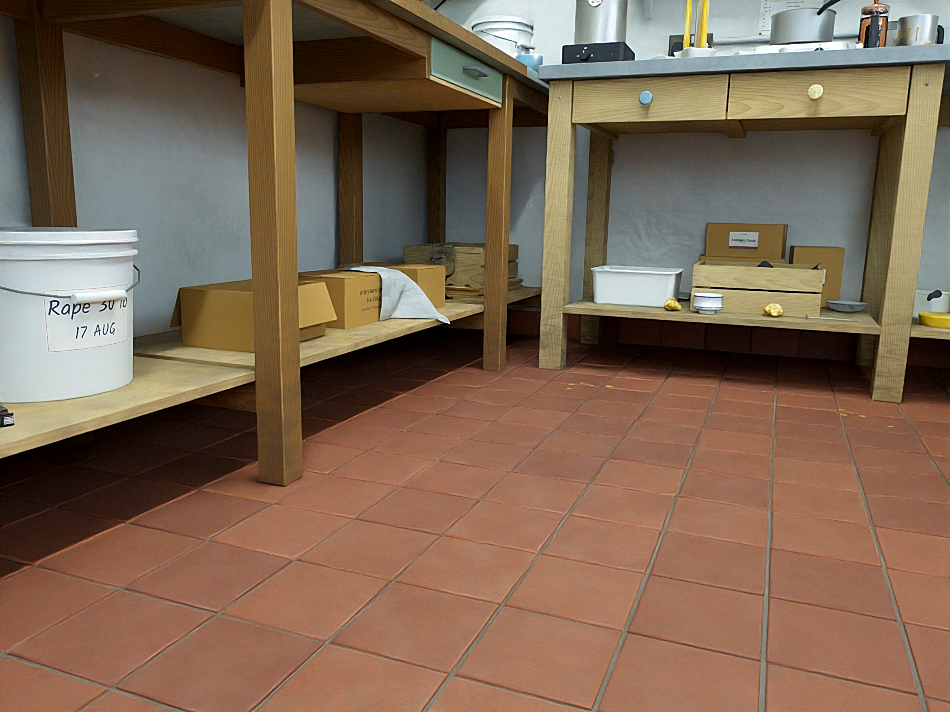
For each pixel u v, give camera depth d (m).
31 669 0.791
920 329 1.992
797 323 2.091
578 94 2.206
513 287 2.787
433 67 1.734
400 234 2.903
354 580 0.996
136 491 1.291
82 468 1.397
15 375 1.059
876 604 0.961
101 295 1.089
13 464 1.411
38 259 1.029
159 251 1.780
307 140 2.289
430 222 3.052
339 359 2.471
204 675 0.787
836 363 2.579
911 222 1.949
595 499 1.298
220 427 1.681
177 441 1.572
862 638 0.882
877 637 0.885
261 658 0.818
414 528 1.164
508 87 2.181
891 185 2.419
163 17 1.614
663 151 2.738
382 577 1.009
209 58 1.788
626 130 2.565
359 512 1.222
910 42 2.108
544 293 2.345
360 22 1.434
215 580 0.988
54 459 1.445
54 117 1.408
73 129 1.539
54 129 1.410
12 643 0.838
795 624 0.909
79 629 0.867
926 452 1.613
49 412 1.024
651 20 2.678
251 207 1.253
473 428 1.712
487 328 2.320
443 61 1.780
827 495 1.339
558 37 2.806
